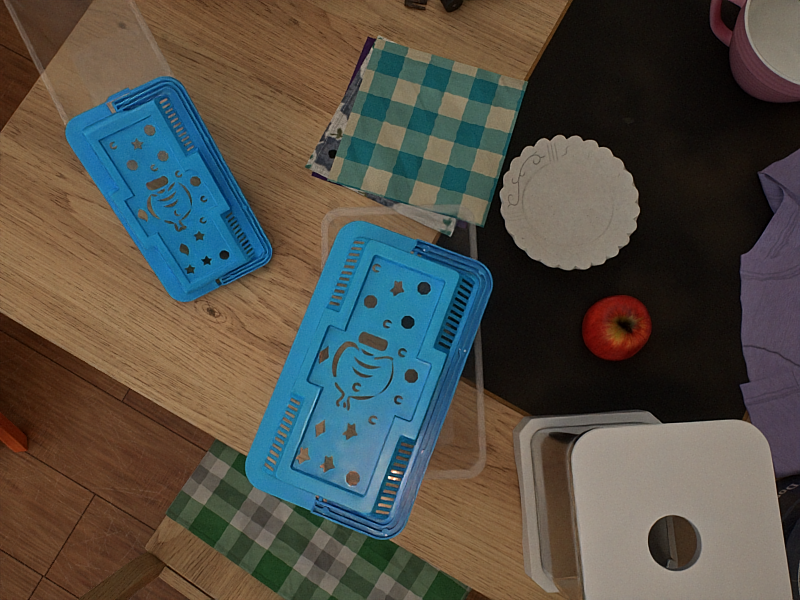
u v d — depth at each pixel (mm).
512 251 698
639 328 624
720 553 438
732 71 707
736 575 436
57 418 1406
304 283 694
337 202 710
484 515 653
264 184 714
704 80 733
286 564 927
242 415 670
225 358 680
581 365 676
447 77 733
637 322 625
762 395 667
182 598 1342
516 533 650
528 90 731
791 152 718
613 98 729
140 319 687
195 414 670
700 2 750
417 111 726
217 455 951
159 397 673
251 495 944
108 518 1369
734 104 728
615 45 741
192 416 669
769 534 440
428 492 657
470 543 648
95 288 693
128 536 1363
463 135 721
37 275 695
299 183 714
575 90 731
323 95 732
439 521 652
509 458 663
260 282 694
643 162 716
